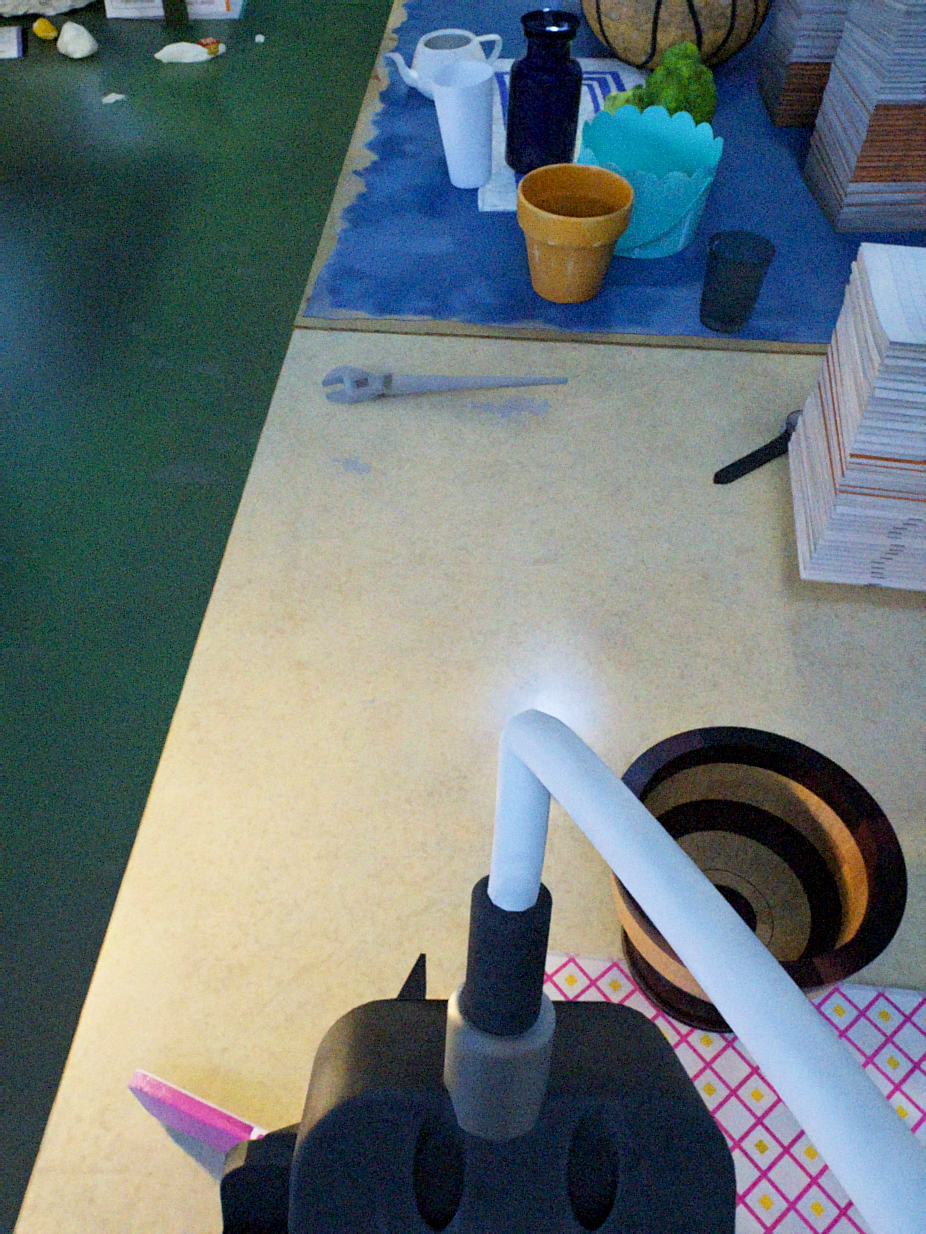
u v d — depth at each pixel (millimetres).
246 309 2619
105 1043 673
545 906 93
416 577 958
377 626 917
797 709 860
